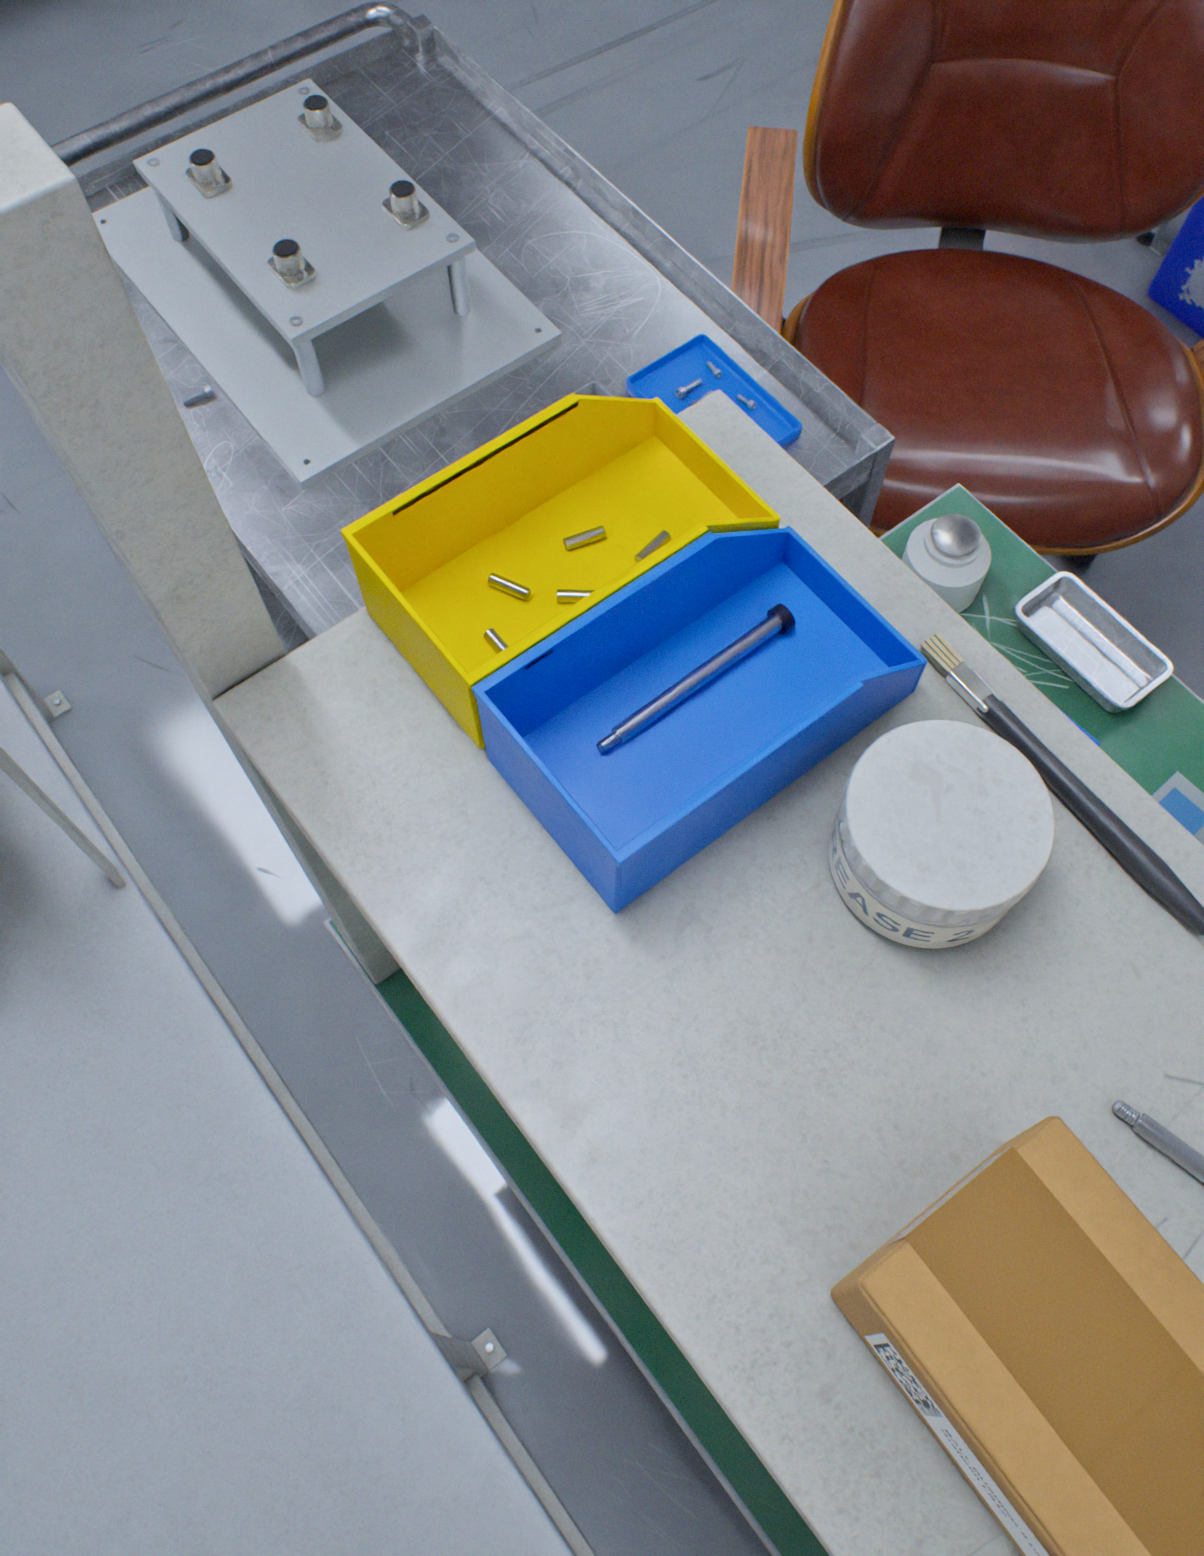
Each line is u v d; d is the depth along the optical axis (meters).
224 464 1.181
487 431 1.201
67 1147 0.907
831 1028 0.495
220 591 0.510
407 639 0.539
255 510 1.158
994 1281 0.399
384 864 0.524
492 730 0.505
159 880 1.846
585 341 1.253
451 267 1.196
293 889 1.842
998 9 1.511
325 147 1.229
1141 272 2.409
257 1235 0.882
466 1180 1.664
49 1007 0.952
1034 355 1.625
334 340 1.234
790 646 0.568
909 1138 0.477
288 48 1.433
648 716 0.543
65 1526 0.804
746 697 0.556
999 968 0.506
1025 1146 0.418
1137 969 0.507
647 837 0.465
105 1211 0.888
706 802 0.474
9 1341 0.851
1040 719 0.557
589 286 1.286
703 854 0.527
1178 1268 0.401
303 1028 1.752
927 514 1.162
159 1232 0.882
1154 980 0.505
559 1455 1.524
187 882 1.845
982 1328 0.393
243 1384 0.840
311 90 1.266
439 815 0.534
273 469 1.179
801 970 0.505
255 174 1.212
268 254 1.165
